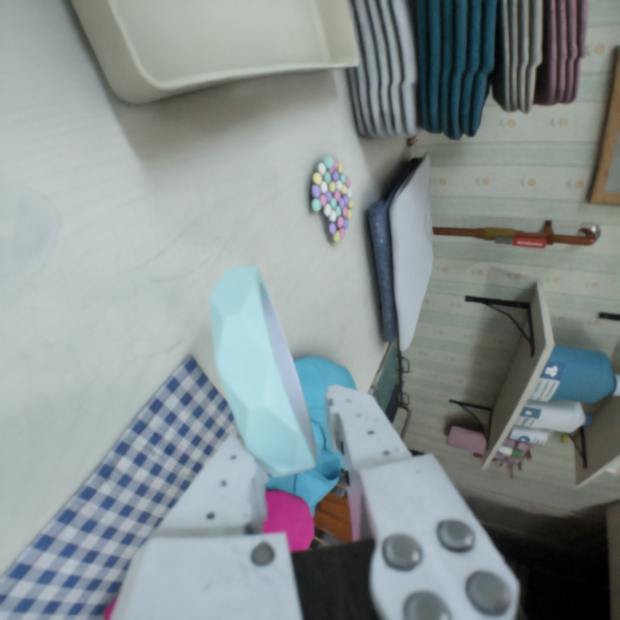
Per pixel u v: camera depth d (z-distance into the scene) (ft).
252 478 0.214
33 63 0.226
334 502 4.828
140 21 0.308
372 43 0.777
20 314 0.271
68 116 0.277
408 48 0.738
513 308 2.398
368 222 1.176
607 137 1.217
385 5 0.676
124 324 0.399
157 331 0.453
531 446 3.409
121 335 0.396
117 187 0.358
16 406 0.269
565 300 2.064
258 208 0.630
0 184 0.232
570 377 1.863
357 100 0.943
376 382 2.748
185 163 0.450
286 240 0.737
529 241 1.741
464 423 3.918
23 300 0.272
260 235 0.649
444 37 0.691
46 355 0.301
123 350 0.401
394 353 3.294
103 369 0.374
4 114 0.217
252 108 0.557
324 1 0.634
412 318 1.555
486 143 1.696
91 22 0.233
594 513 3.808
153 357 0.450
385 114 0.909
